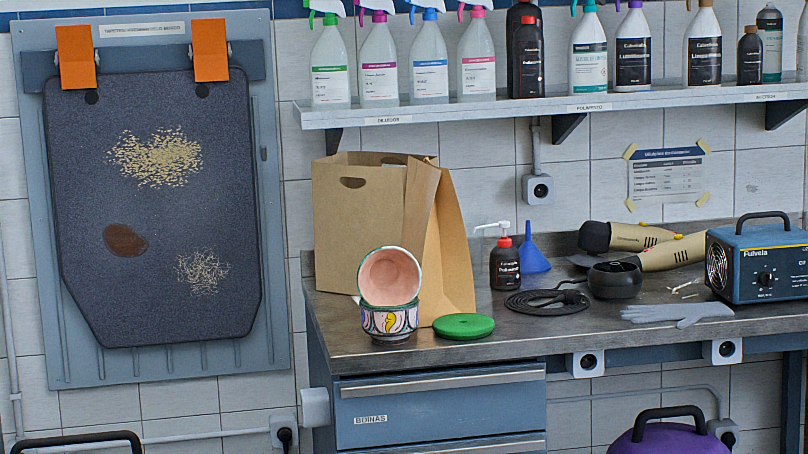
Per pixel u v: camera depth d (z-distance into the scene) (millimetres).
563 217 3398
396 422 2753
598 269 3055
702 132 3412
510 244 3109
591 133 3360
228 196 3180
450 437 2781
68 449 3283
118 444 3302
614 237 3242
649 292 3050
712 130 3415
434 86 3025
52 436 3296
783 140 3455
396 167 3293
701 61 3122
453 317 2829
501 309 2961
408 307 2702
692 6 3331
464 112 3001
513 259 3094
